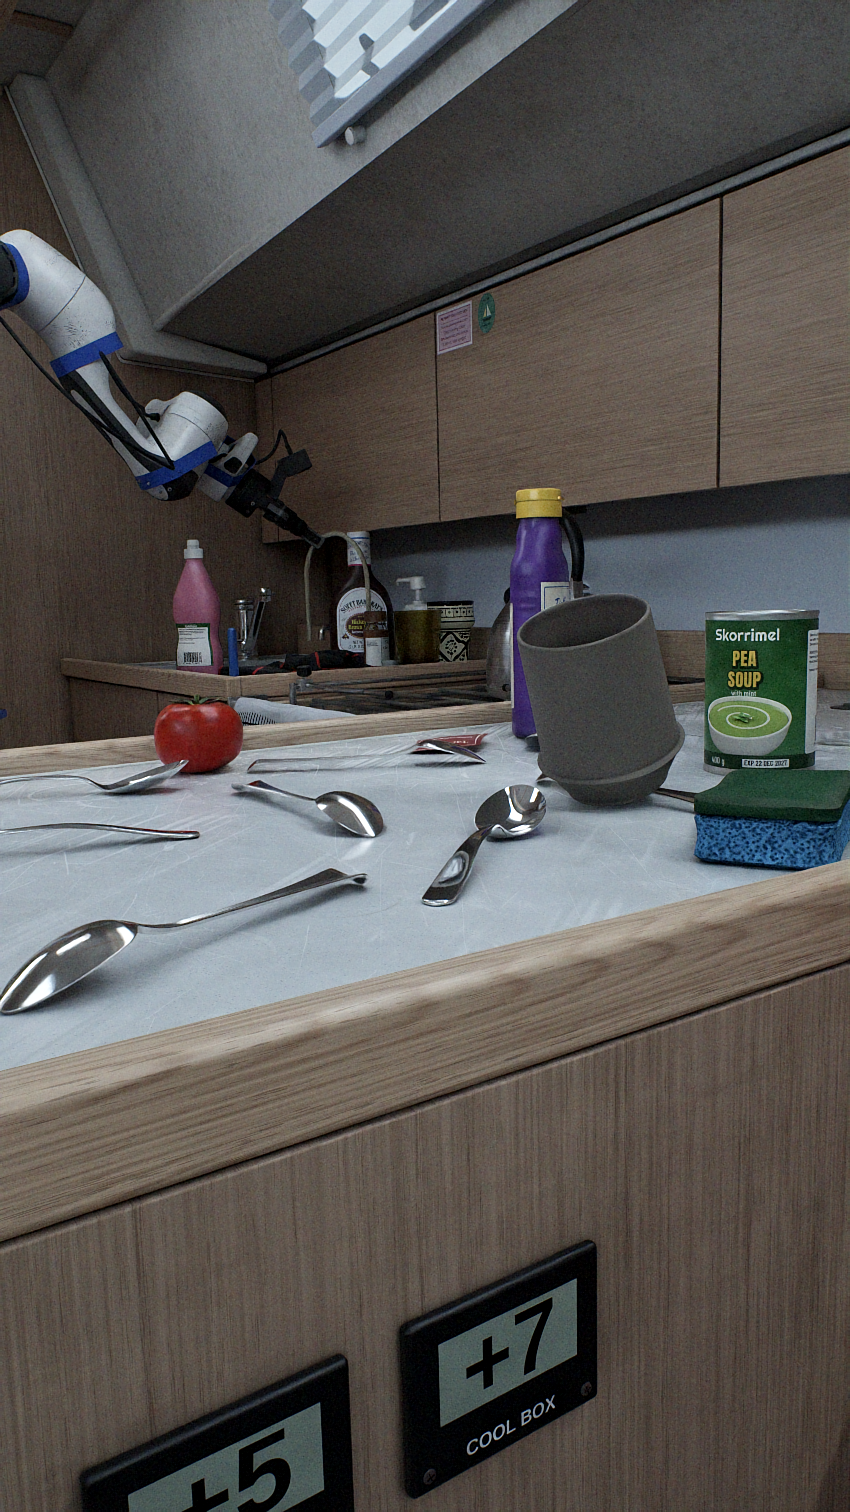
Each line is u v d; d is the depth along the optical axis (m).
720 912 0.370
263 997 0.355
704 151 1.287
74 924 0.442
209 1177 0.272
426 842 0.571
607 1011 0.342
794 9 1.041
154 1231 0.264
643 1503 0.379
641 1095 0.355
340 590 1.920
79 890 0.494
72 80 1.926
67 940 0.366
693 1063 0.368
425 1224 0.311
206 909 0.458
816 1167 0.414
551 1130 0.335
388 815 0.644
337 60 1.340
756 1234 0.398
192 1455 0.271
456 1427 0.319
